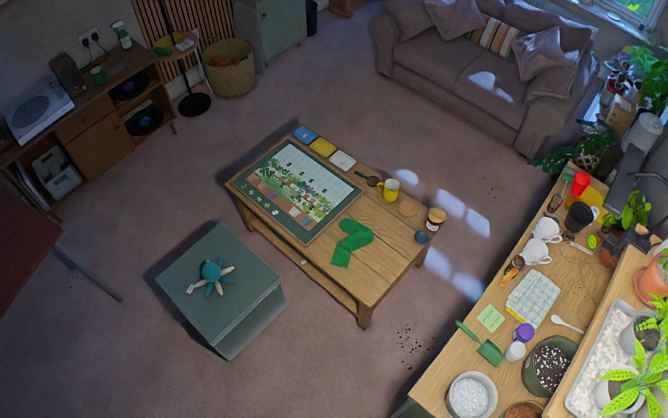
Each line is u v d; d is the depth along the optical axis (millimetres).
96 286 2298
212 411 1917
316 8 3519
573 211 1537
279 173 2198
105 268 2370
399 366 2058
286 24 3249
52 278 2317
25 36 1988
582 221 1526
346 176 2194
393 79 3349
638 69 2253
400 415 1517
